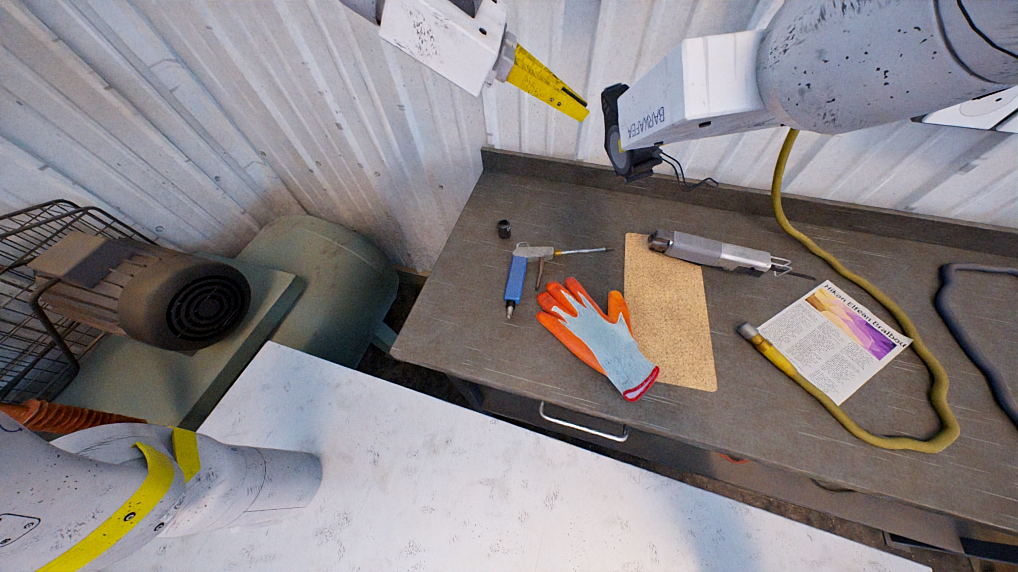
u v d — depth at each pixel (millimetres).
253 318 787
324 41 704
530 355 538
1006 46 88
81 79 738
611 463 529
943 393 476
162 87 873
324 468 535
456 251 665
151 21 786
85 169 772
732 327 557
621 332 534
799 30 127
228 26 741
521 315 580
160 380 707
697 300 584
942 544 884
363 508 504
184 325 630
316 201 1271
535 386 510
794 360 521
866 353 525
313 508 506
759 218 694
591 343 523
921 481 429
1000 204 607
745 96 156
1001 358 516
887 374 507
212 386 705
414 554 472
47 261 568
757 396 493
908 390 493
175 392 692
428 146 876
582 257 648
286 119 939
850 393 492
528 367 527
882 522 914
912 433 460
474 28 229
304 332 886
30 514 210
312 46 725
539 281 596
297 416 582
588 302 570
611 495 505
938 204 638
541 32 579
